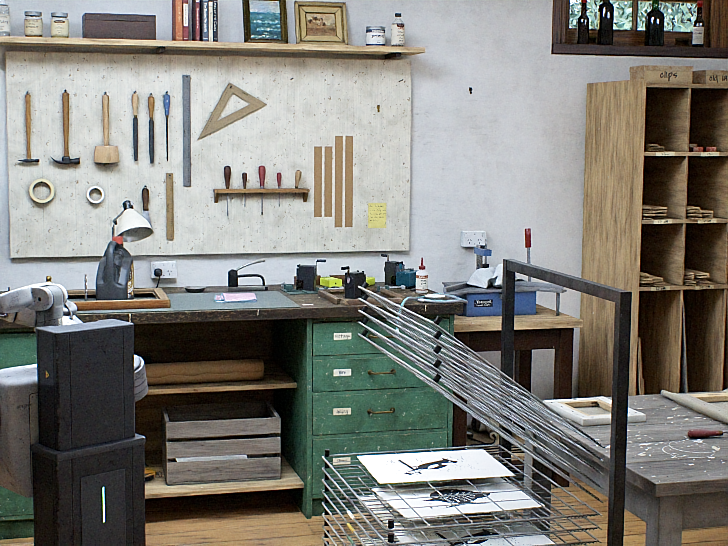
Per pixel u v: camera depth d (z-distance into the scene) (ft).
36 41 16.968
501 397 11.086
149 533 16.255
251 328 18.822
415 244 19.502
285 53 18.613
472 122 19.511
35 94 17.630
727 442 10.813
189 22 18.191
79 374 9.018
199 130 18.294
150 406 18.558
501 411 11.670
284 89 18.552
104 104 17.734
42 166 17.771
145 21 17.408
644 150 18.445
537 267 11.172
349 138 18.897
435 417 17.219
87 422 9.102
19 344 15.632
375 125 18.983
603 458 10.393
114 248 16.269
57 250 17.963
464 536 10.261
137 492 9.401
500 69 19.529
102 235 18.105
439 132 19.387
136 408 18.507
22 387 9.138
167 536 16.142
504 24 19.458
